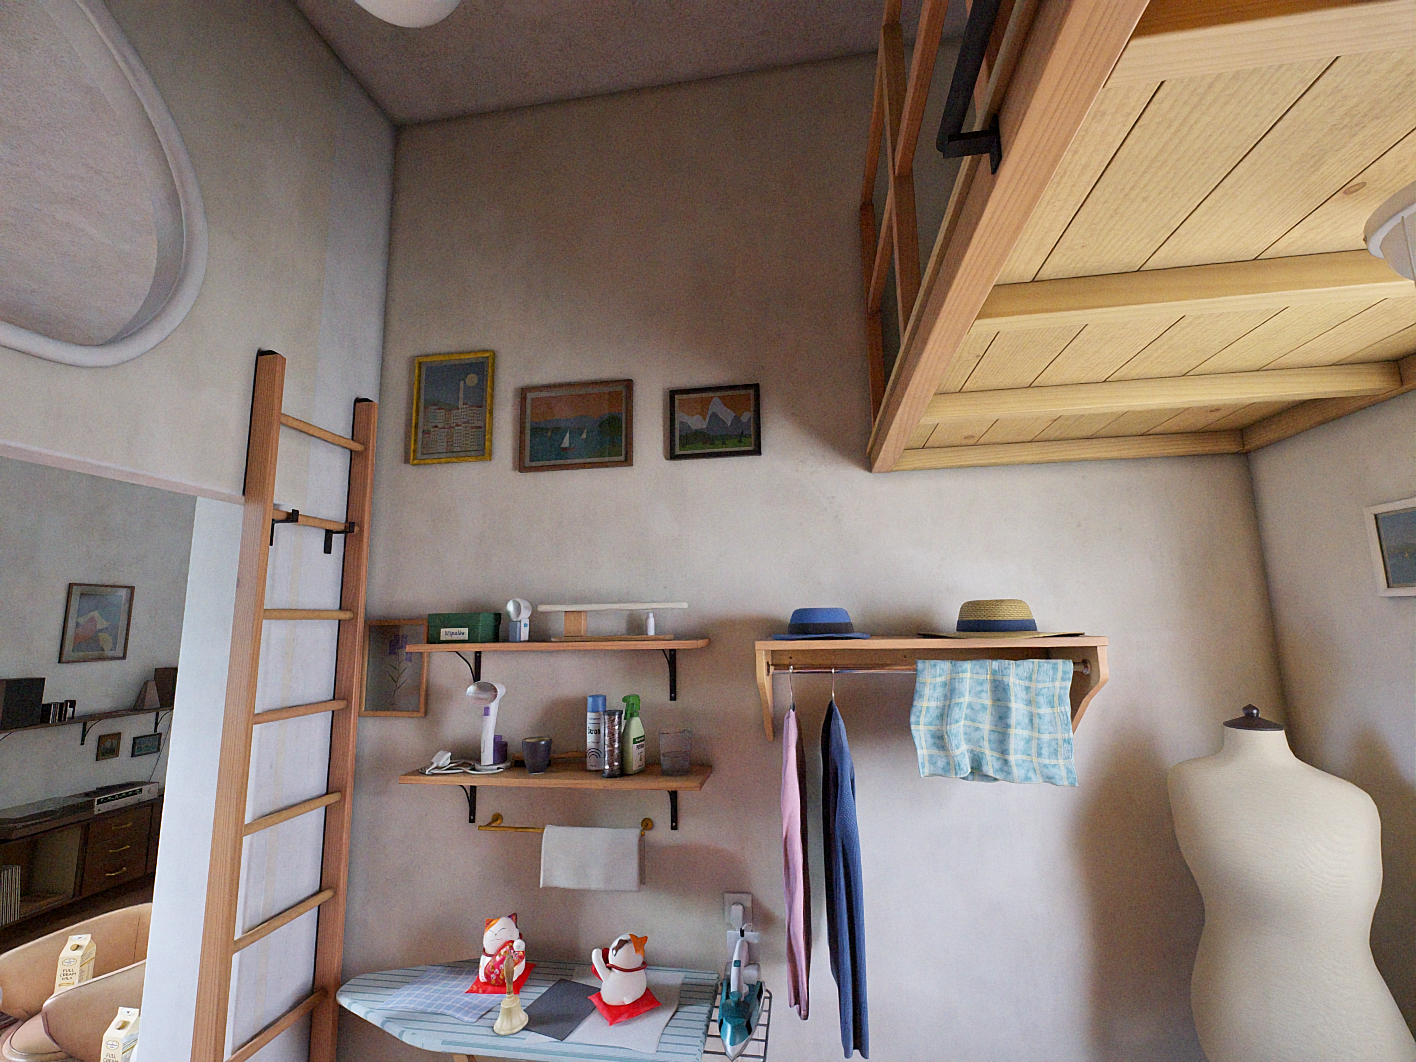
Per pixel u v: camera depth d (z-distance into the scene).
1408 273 0.698
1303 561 1.563
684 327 2.077
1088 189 0.734
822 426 1.952
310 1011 1.822
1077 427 1.663
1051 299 0.923
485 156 2.306
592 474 2.053
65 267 3.273
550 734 1.948
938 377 1.151
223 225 1.646
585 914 1.851
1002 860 1.695
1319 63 0.571
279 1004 1.719
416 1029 1.516
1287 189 0.741
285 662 1.783
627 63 2.142
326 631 1.942
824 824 1.653
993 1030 1.640
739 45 2.083
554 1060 1.421
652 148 2.197
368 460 2.054
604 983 1.582
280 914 1.734
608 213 2.187
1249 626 1.682
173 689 4.795
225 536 1.813
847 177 2.061
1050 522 1.802
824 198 2.064
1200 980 1.372
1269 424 1.605
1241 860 1.288
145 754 4.763
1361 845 1.199
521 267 2.212
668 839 1.844
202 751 1.722
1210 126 0.643
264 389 1.703
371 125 2.249
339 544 2.011
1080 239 0.832
